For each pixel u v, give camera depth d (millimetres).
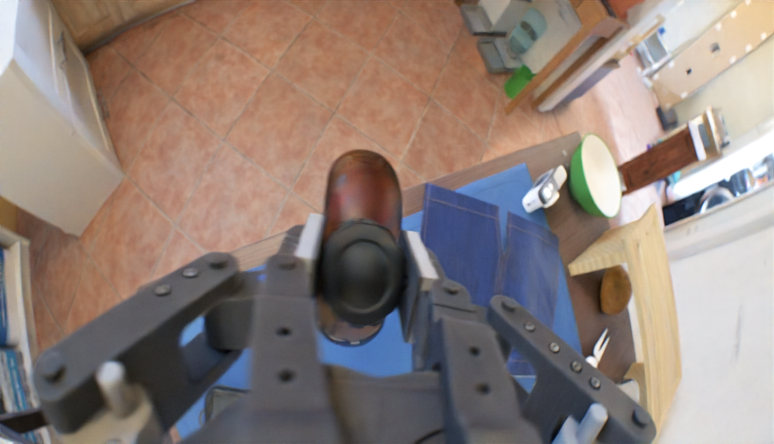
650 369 323
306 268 76
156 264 905
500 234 440
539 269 456
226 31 1194
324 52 1313
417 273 92
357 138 1260
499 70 1587
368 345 358
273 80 1209
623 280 443
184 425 265
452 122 1426
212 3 1205
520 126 1571
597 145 508
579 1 926
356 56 1357
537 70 1595
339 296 97
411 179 1289
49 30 471
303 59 1274
